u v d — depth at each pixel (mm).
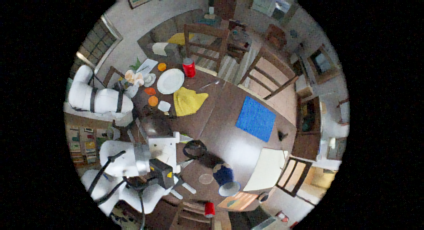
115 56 463
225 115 437
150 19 506
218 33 417
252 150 402
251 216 310
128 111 226
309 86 825
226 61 1387
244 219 319
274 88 1322
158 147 153
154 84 467
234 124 429
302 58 1044
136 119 403
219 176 249
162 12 538
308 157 493
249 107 442
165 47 756
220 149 405
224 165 302
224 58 1402
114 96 147
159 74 482
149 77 420
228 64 1373
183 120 429
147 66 500
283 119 437
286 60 1589
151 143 141
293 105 1271
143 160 105
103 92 102
